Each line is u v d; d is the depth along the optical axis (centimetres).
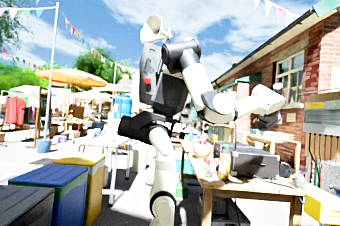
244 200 238.1
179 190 229.9
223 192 103.9
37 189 98.3
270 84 436.2
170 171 89.2
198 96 64.2
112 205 193.6
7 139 488.2
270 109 68.9
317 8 272.2
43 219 93.6
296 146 322.9
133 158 317.0
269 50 443.0
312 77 308.4
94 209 164.3
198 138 261.0
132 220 173.5
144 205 203.4
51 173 122.3
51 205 100.0
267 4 257.4
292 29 336.7
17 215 75.0
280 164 117.8
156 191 88.5
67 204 115.9
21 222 77.4
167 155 86.6
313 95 272.1
